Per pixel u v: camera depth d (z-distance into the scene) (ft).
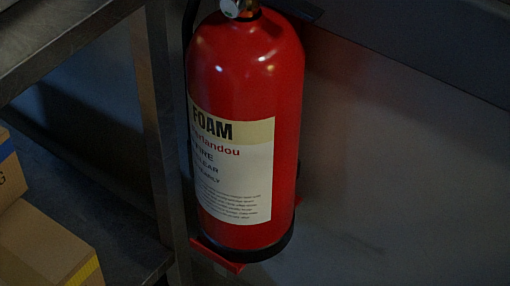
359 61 2.826
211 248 3.369
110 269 4.304
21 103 5.165
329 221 3.639
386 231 3.397
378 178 3.195
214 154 2.850
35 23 2.558
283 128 2.776
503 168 2.687
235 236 3.212
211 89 2.593
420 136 2.870
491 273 3.103
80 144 4.934
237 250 3.282
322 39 2.878
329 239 3.741
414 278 3.489
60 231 3.875
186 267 4.650
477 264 3.126
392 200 3.228
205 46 2.575
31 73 2.463
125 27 3.695
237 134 2.718
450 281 3.324
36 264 3.711
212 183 2.998
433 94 2.688
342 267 3.831
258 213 3.090
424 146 2.890
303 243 3.923
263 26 2.586
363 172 3.235
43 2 2.657
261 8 2.696
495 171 2.723
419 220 3.195
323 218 3.656
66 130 4.941
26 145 5.055
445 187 2.958
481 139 2.671
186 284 4.776
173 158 3.862
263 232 3.209
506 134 2.576
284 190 3.085
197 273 4.988
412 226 3.252
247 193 2.977
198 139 2.874
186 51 2.712
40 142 5.384
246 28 2.552
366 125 3.031
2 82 2.355
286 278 4.288
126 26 3.684
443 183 2.951
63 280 3.660
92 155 4.919
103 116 4.458
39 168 4.894
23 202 4.019
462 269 3.214
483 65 2.356
